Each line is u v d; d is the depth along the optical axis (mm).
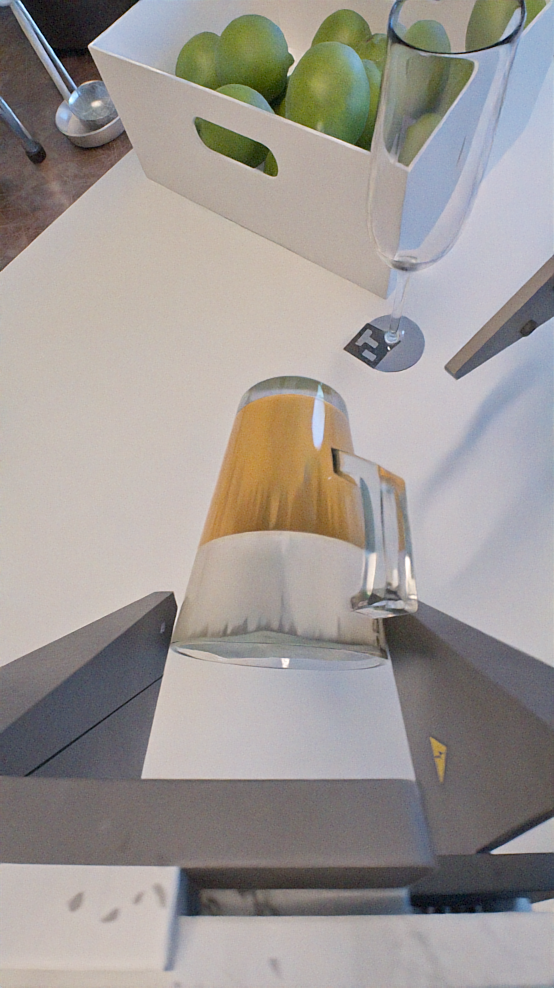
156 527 341
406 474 325
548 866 55
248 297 393
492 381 337
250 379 368
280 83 364
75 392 389
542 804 56
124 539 341
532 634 282
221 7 409
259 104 342
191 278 409
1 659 327
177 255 420
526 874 54
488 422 328
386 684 286
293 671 296
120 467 361
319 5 430
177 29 390
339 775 274
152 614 118
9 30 726
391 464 329
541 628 282
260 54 341
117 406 379
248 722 290
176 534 337
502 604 290
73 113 566
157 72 321
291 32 471
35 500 363
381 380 351
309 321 377
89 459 367
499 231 377
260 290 394
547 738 55
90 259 435
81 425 378
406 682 116
